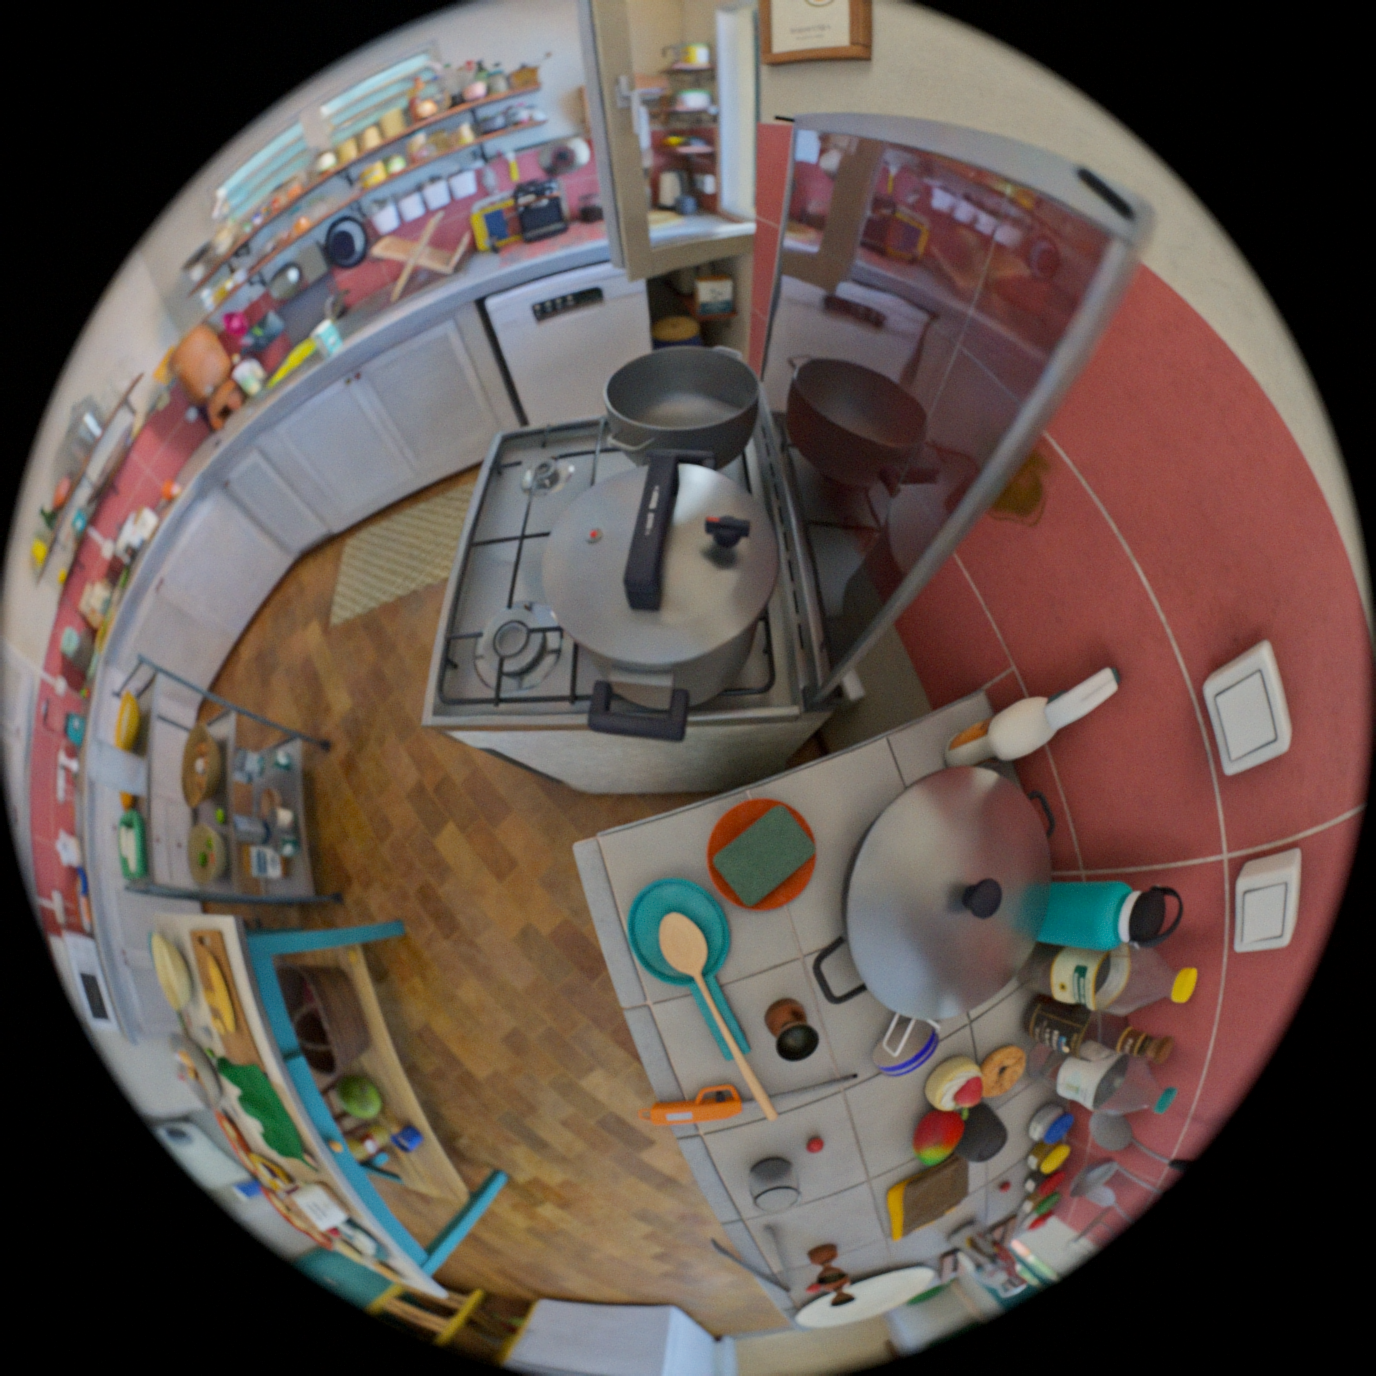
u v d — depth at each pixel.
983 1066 0.329
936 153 0.091
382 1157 0.707
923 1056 0.306
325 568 1.767
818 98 0.201
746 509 0.417
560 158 0.899
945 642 0.590
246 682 1.568
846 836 0.474
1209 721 0.170
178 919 0.450
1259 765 0.105
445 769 1.387
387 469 1.632
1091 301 0.067
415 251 0.891
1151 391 0.143
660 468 0.378
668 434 0.542
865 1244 0.213
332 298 0.985
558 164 0.950
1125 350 0.147
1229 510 0.109
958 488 0.454
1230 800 0.138
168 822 1.028
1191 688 0.191
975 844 0.343
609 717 0.381
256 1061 0.339
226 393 0.933
